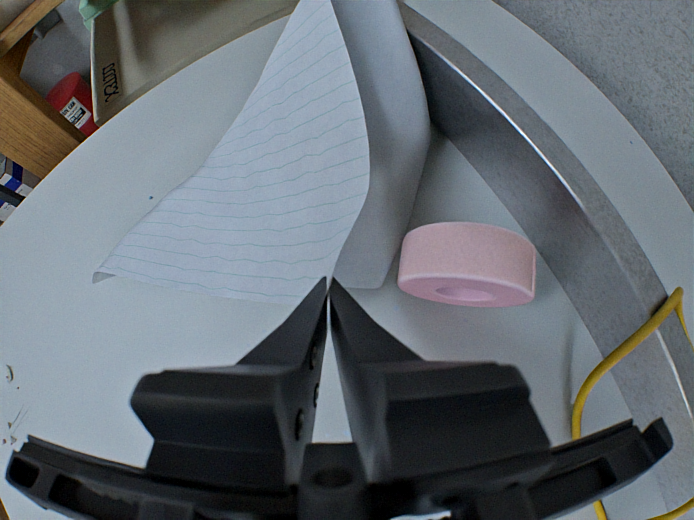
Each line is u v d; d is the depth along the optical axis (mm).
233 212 172
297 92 141
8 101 210
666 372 110
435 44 162
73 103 1053
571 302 174
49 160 316
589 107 217
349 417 93
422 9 259
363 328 87
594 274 143
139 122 244
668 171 208
